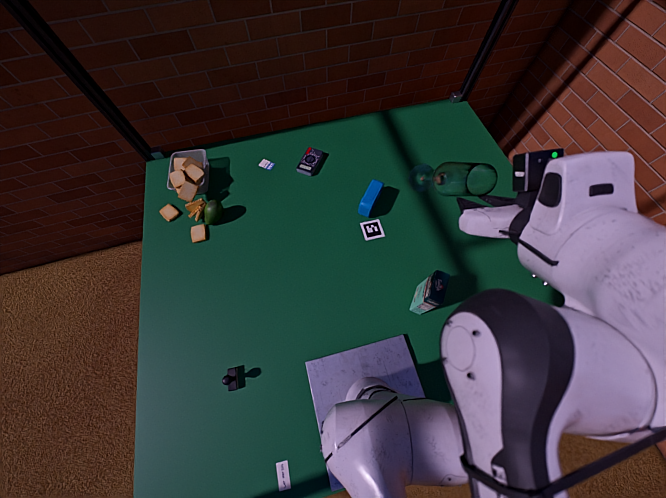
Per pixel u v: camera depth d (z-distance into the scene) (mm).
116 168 1325
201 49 980
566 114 1392
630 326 175
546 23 1295
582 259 207
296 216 979
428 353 780
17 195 1292
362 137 1145
